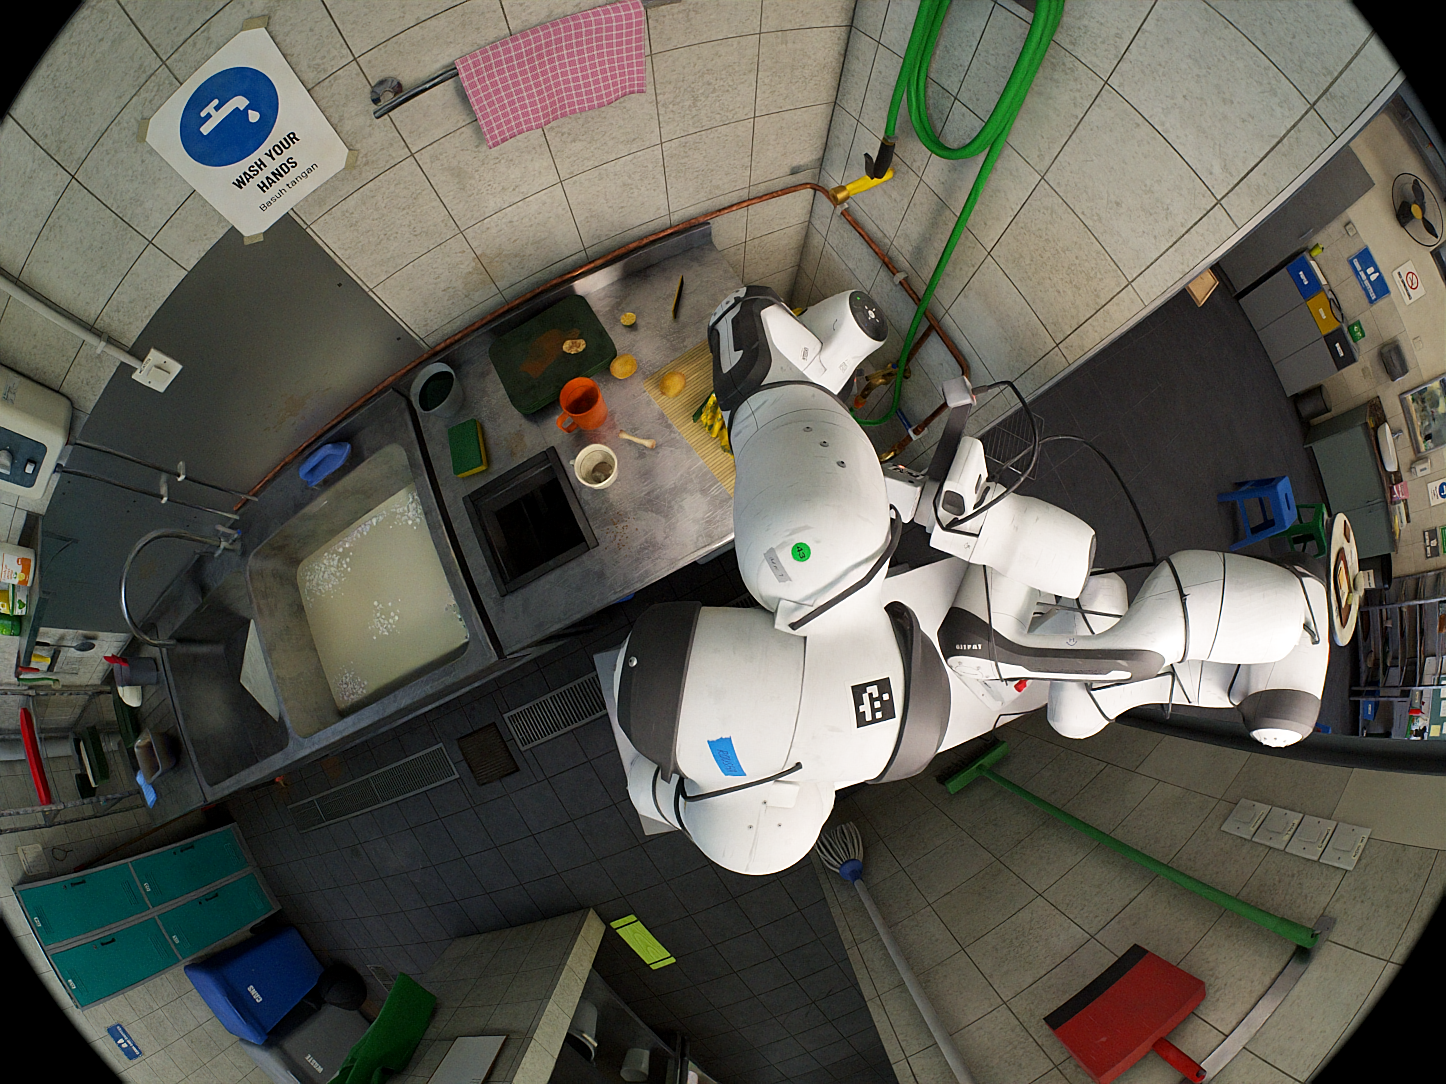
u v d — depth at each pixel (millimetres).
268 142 303
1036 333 676
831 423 322
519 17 365
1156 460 1867
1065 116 372
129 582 667
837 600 254
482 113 437
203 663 998
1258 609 238
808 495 262
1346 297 1091
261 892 1332
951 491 408
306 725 878
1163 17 141
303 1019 890
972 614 458
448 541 911
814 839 281
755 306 469
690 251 1029
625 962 1477
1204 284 1252
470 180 595
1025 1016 387
